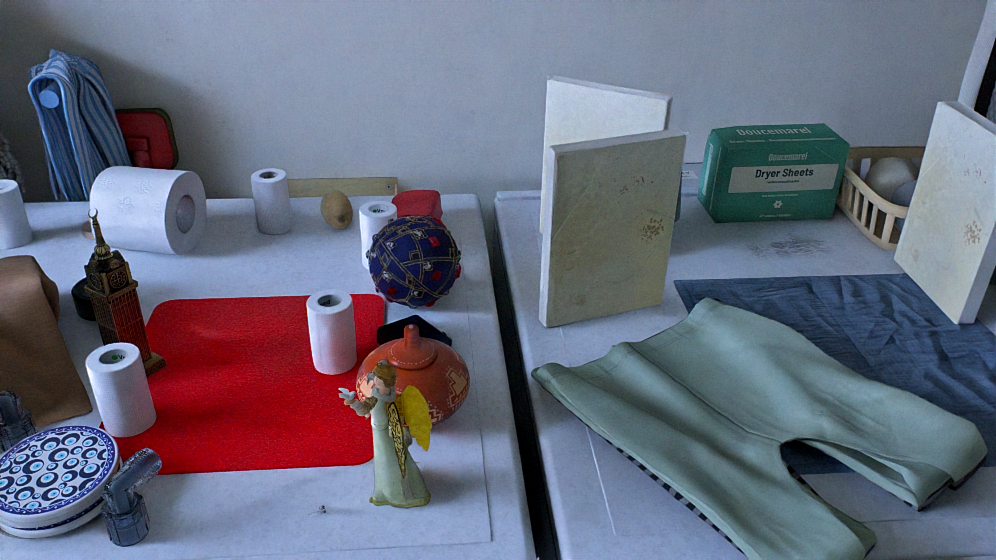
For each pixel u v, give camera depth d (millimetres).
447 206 1180
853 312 976
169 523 686
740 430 784
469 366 869
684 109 1326
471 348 896
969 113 941
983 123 916
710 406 813
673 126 1339
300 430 779
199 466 738
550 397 840
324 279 1008
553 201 859
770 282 1030
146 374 838
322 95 1265
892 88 1338
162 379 838
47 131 1150
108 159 1205
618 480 744
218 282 998
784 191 1147
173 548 665
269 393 823
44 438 722
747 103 1330
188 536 675
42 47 1196
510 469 746
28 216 1129
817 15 1267
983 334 943
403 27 1224
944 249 975
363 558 661
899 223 1113
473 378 852
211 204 1172
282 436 772
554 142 1054
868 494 736
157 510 698
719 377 856
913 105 1356
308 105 1271
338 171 1331
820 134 1152
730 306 938
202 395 819
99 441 719
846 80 1324
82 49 1202
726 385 845
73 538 672
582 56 1268
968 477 740
